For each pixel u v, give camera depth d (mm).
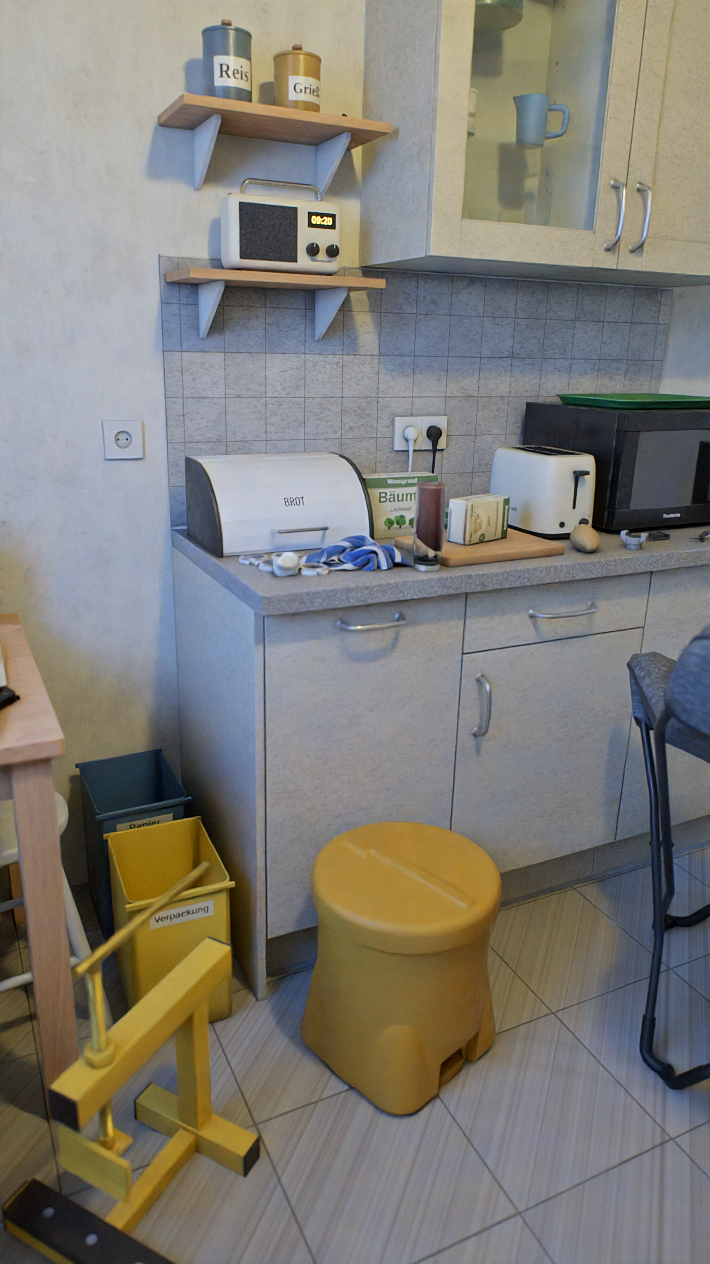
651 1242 1356
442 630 1752
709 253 2077
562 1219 1388
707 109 1965
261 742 1644
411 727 1791
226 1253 1324
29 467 1866
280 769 1681
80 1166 1270
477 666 1820
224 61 1668
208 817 2033
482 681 1813
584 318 2360
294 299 1999
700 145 1985
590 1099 1611
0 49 1630
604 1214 1398
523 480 2025
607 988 1893
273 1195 1416
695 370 2599
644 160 1923
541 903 2177
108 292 1832
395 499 1973
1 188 1695
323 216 1849
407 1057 1536
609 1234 1367
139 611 2067
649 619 2001
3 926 2047
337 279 1833
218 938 1710
